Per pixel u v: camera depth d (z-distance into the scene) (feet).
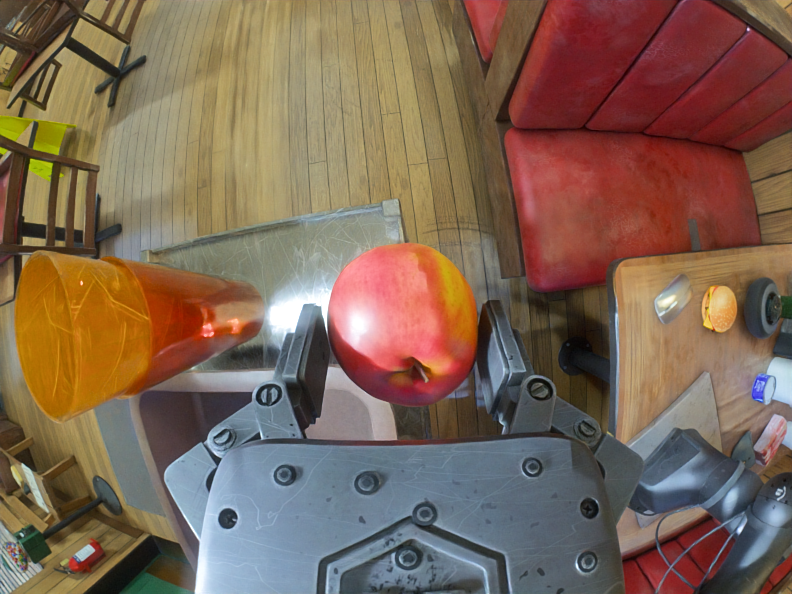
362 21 4.190
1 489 3.079
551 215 2.667
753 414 1.600
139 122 4.510
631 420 1.704
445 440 0.249
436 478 0.216
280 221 1.480
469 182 4.157
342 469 0.223
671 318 1.624
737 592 0.419
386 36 4.173
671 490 1.357
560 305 4.112
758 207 2.466
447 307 0.374
